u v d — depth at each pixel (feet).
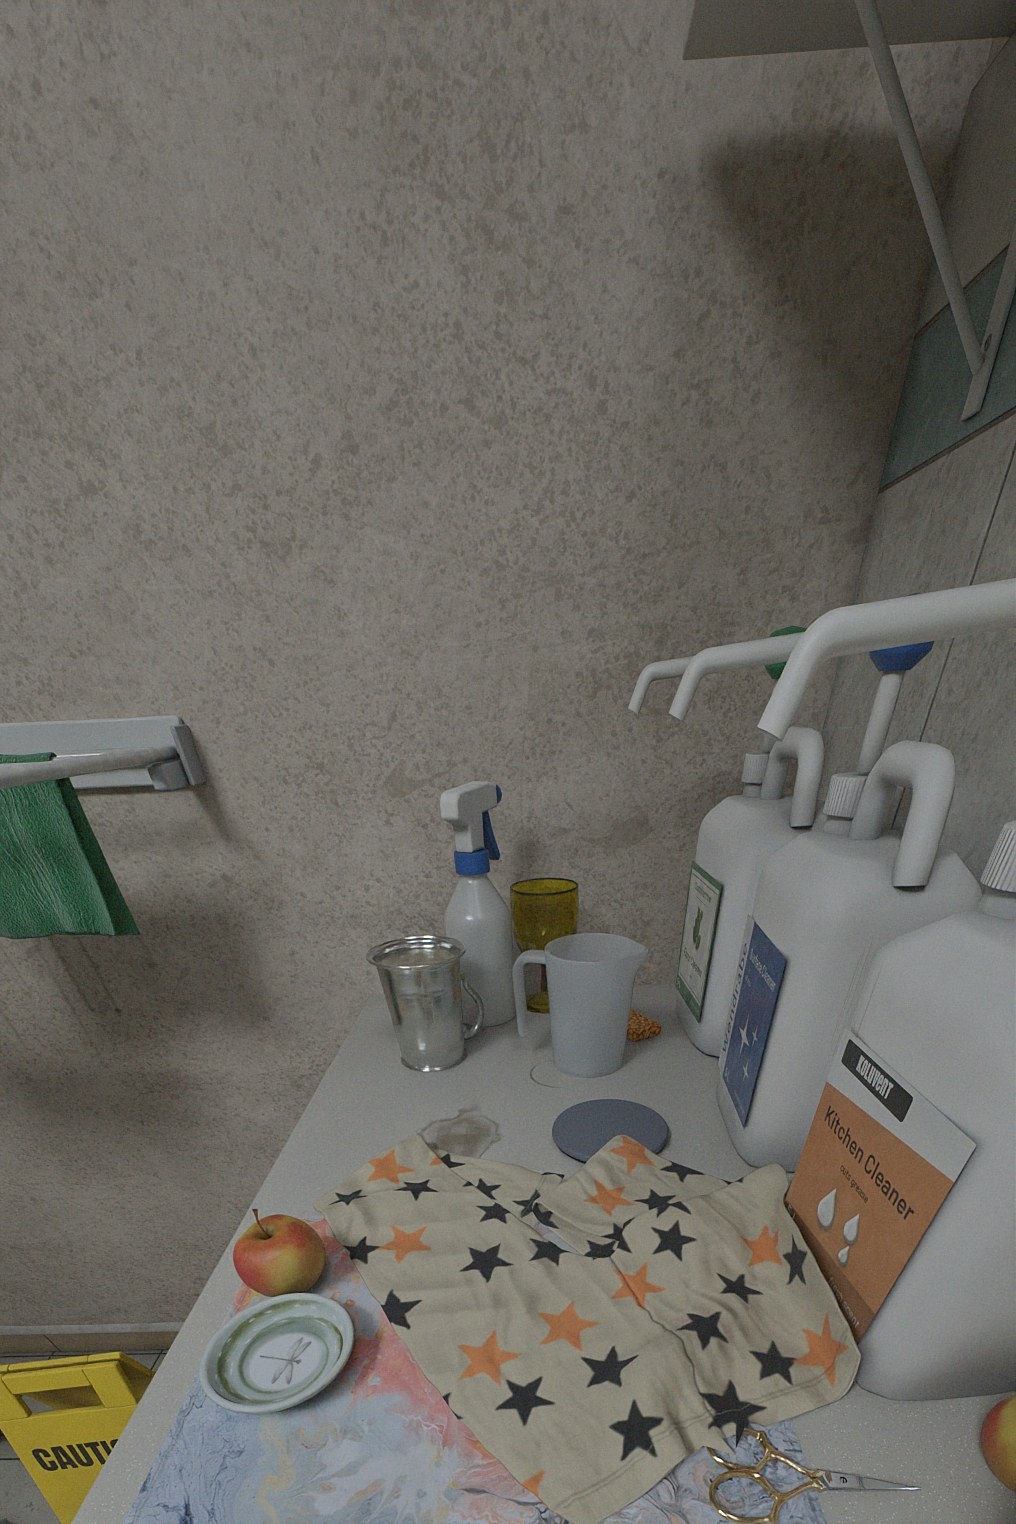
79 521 1.880
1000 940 0.827
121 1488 1.084
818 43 1.294
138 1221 4.019
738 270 1.579
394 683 2.144
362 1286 1.432
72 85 1.412
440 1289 1.405
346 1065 2.325
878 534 1.831
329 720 2.215
